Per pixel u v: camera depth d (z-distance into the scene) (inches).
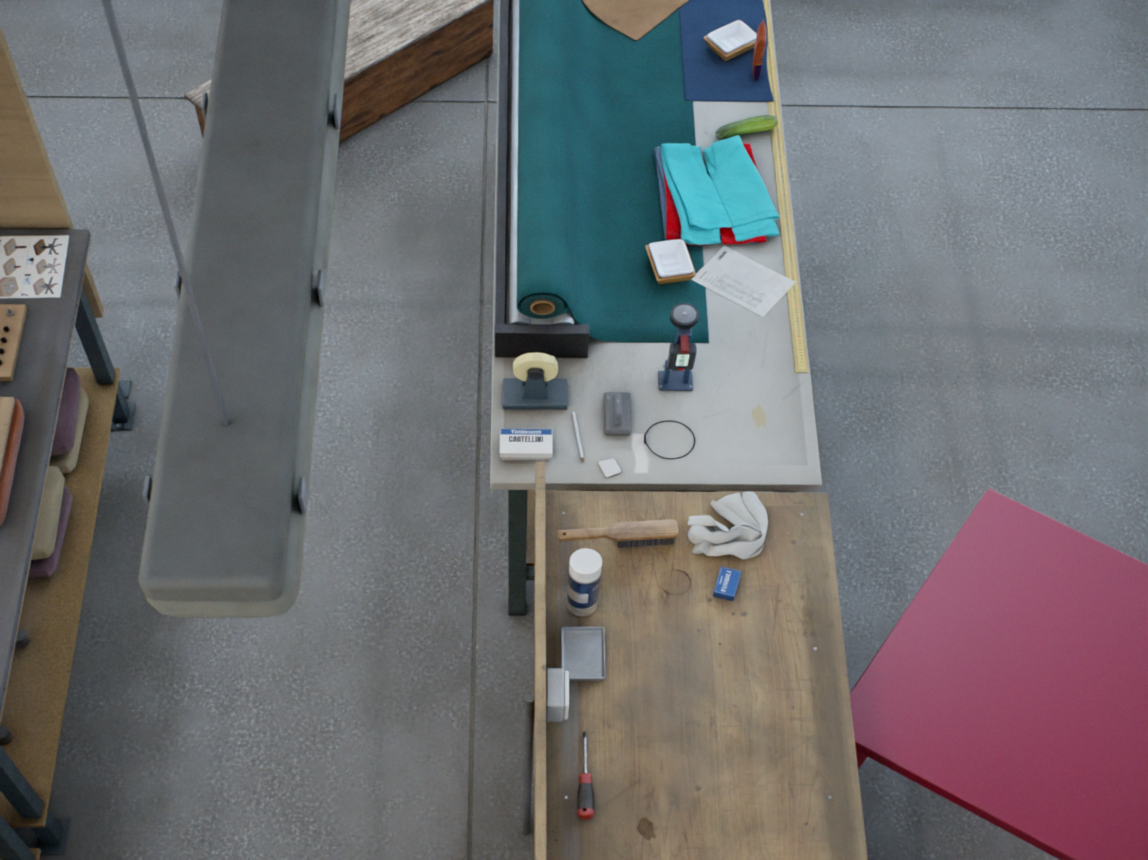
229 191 68.07
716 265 171.22
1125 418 202.37
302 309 65.16
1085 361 206.85
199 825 171.93
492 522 192.28
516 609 184.48
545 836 130.45
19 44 231.78
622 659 144.82
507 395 160.84
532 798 174.41
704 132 181.24
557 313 161.14
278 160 69.05
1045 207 220.33
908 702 150.91
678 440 159.56
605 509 152.95
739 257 171.88
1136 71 234.41
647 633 146.24
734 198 175.01
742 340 166.18
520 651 183.52
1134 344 208.47
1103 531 193.68
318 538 190.56
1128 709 151.08
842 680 144.27
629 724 141.56
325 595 186.64
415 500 193.61
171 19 235.17
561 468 157.52
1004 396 203.68
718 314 167.86
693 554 150.63
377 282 210.76
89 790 173.67
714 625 146.82
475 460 196.78
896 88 231.44
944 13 239.77
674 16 190.77
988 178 222.85
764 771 139.58
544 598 141.73
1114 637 154.99
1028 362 206.55
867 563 190.60
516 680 181.63
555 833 136.23
